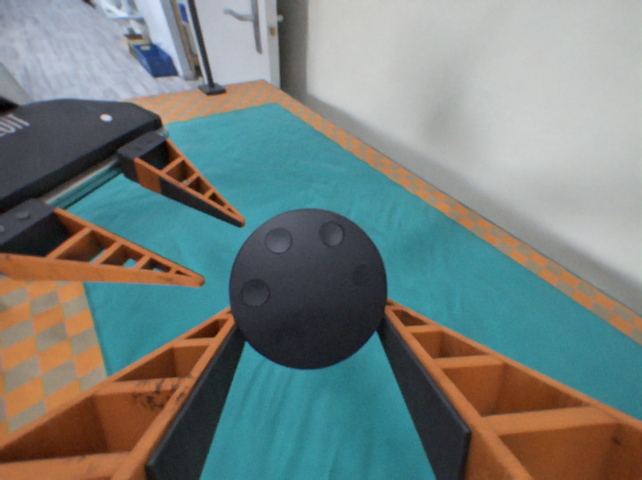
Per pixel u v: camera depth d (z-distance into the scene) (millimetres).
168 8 2454
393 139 786
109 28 3931
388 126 778
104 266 122
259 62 857
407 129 732
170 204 395
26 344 248
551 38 437
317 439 225
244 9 789
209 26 1042
